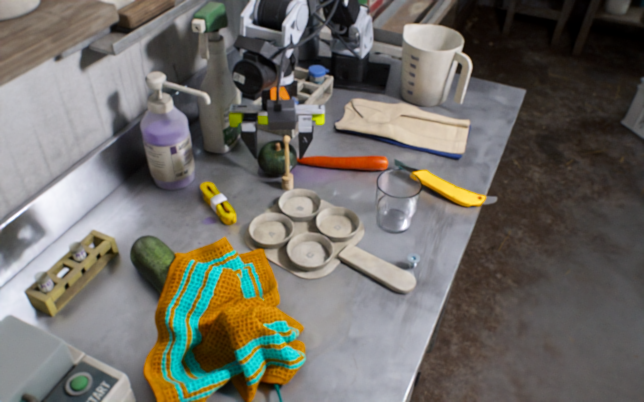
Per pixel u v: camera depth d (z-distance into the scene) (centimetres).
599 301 194.8
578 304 193.6
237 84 86.1
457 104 120.4
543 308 192.0
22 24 54.6
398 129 108.6
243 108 95.5
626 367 175.4
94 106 88.3
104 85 88.8
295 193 95.6
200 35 90.7
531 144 264.3
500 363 175.6
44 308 76.4
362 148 107.7
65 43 54.4
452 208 95.4
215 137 102.6
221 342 71.4
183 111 108.6
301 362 70.1
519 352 178.8
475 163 104.9
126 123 96.5
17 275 82.5
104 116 91.0
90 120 88.5
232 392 69.2
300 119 95.1
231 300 78.1
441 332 183.9
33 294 75.7
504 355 177.8
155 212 93.2
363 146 108.2
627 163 254.6
